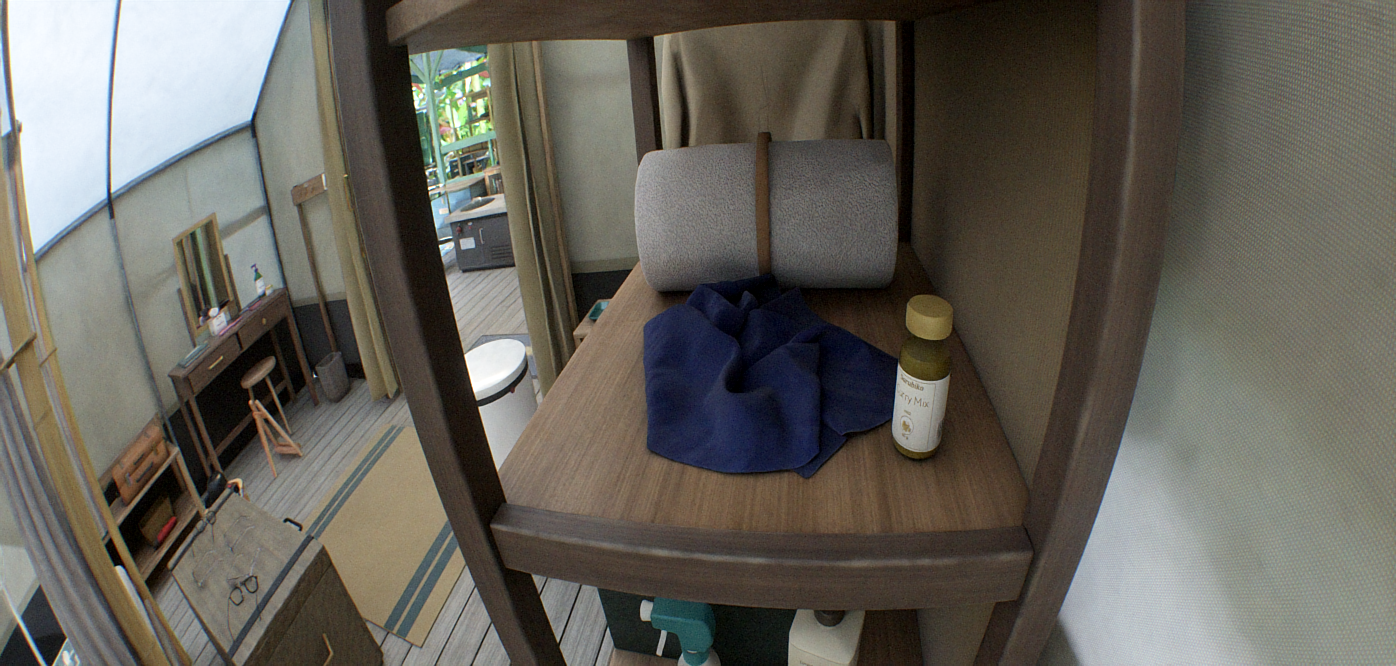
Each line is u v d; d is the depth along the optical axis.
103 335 0.997
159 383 1.496
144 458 1.168
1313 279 0.088
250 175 2.236
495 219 4.182
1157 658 0.201
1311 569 0.079
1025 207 0.325
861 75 0.909
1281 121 0.098
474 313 3.571
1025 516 0.285
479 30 0.282
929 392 0.337
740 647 0.608
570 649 1.348
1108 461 0.220
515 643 0.386
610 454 0.411
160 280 1.481
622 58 1.832
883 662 0.604
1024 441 0.334
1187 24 0.164
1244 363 0.146
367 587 1.484
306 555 0.999
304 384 2.933
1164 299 0.225
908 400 0.349
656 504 0.360
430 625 1.382
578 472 0.395
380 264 0.252
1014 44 0.310
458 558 1.629
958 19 0.435
